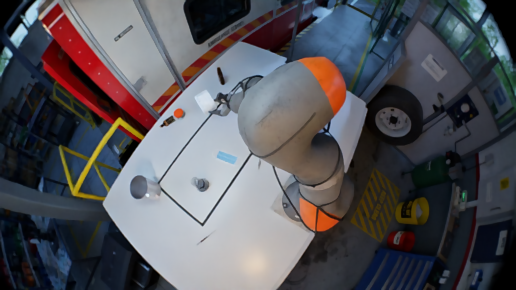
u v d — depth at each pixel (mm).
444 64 587
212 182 953
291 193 806
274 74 236
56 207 506
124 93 962
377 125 1500
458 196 681
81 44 461
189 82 1518
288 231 848
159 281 1413
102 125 2163
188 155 1013
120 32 642
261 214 886
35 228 636
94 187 1804
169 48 1063
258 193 925
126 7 550
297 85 213
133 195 781
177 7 843
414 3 962
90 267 1365
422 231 1121
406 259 840
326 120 241
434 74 745
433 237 894
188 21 1011
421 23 532
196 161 998
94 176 1862
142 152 1033
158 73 1134
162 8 759
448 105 766
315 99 215
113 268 985
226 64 1265
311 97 214
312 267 1455
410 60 878
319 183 348
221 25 1341
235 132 1053
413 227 1317
